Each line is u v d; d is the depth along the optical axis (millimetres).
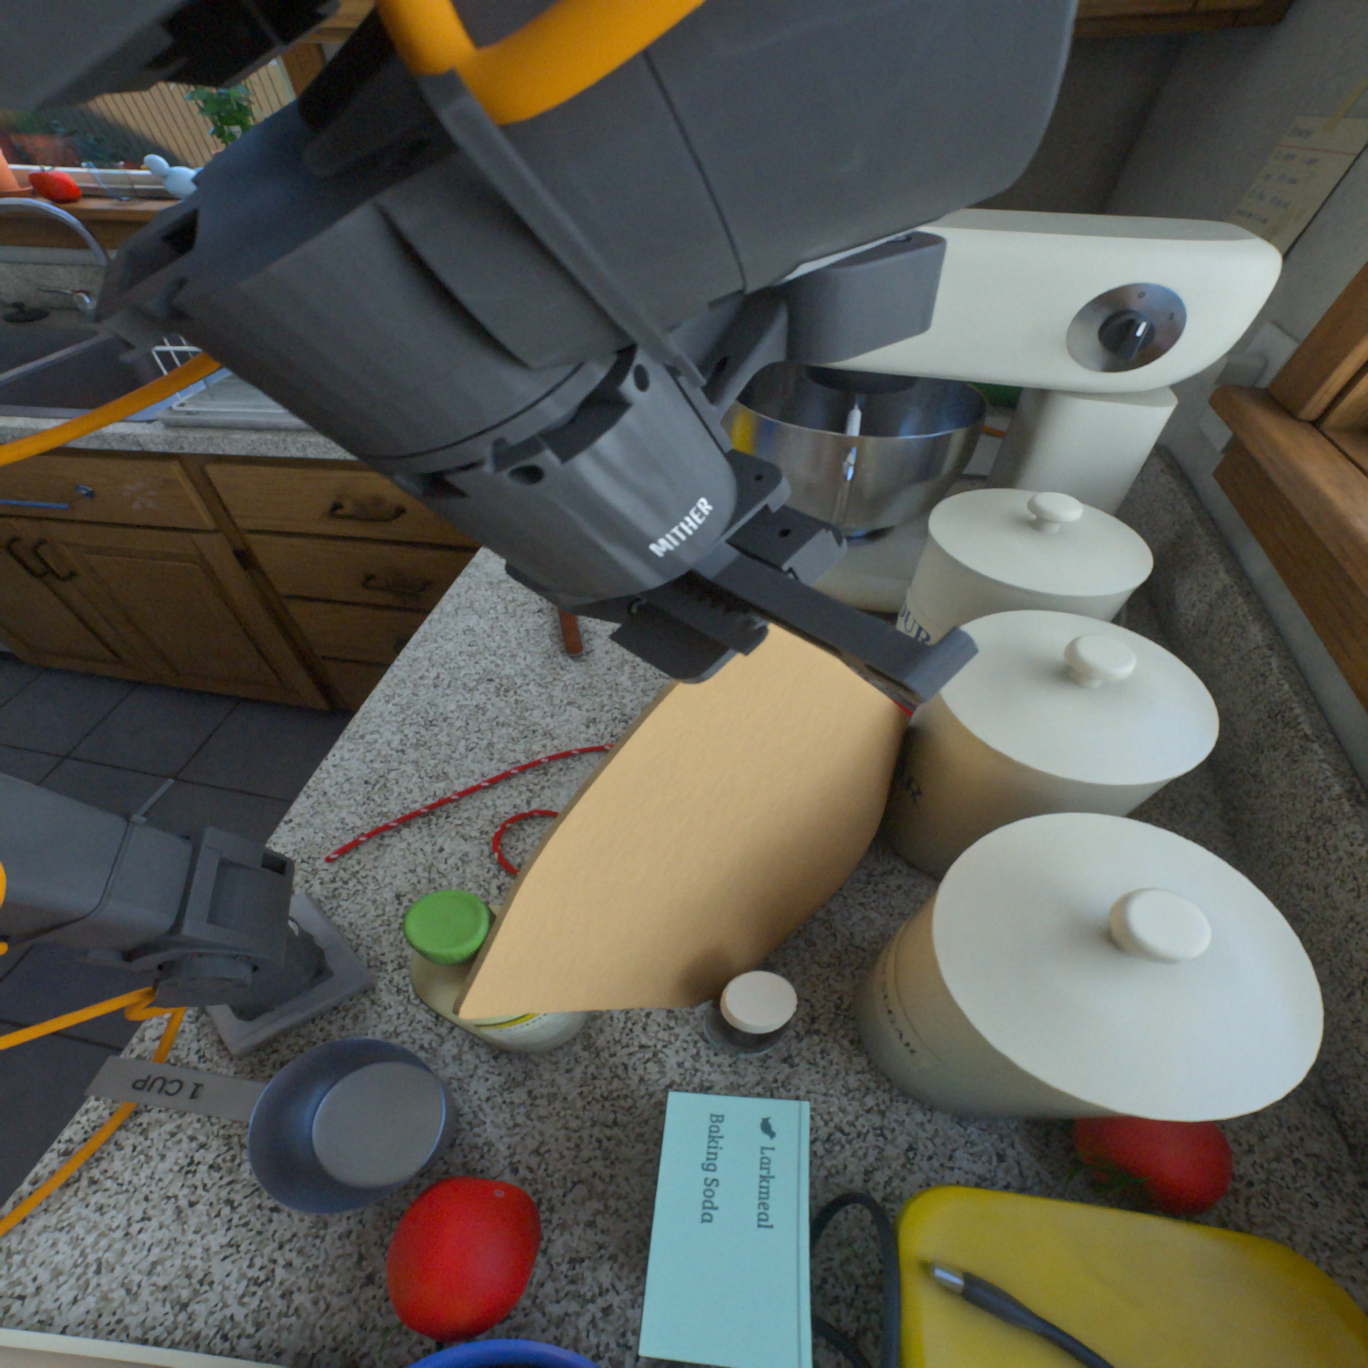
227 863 306
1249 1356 238
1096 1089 217
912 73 71
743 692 287
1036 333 452
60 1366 275
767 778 326
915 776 402
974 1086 274
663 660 185
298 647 1403
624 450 128
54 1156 329
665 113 71
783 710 313
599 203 77
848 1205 297
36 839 235
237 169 96
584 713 555
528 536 142
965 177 87
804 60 69
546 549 147
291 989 367
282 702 1578
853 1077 360
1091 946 247
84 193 1270
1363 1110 326
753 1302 214
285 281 79
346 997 387
